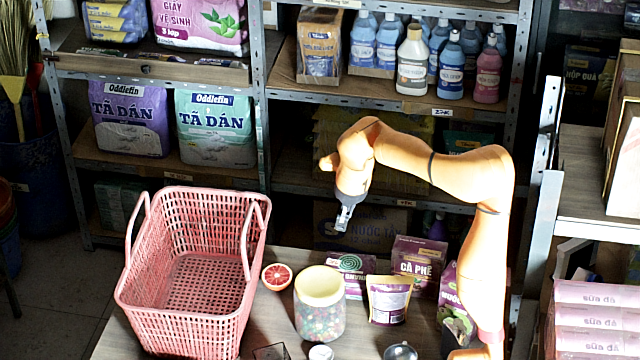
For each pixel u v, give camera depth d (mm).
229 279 2530
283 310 2449
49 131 4142
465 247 1823
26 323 3722
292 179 3601
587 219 1937
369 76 3370
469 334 2329
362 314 2435
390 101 3270
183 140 3608
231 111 3503
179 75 3355
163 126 3630
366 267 2505
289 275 2488
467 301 1827
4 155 3813
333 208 3672
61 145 3689
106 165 3711
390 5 3041
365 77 3367
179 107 3531
